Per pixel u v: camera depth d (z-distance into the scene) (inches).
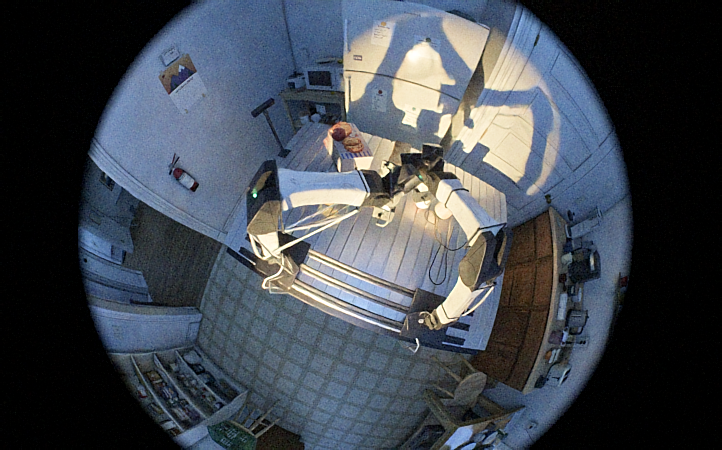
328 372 45.97
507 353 27.83
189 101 21.60
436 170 16.58
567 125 9.78
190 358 32.78
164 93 11.96
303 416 37.17
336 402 40.99
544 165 23.02
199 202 41.85
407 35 16.84
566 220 27.41
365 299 22.91
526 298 31.55
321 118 71.25
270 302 54.44
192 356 34.72
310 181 10.79
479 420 15.00
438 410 27.80
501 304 42.40
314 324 52.35
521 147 24.81
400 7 10.77
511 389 24.15
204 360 39.05
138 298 36.85
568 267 22.00
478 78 21.77
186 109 22.24
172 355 26.06
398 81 28.37
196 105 24.75
